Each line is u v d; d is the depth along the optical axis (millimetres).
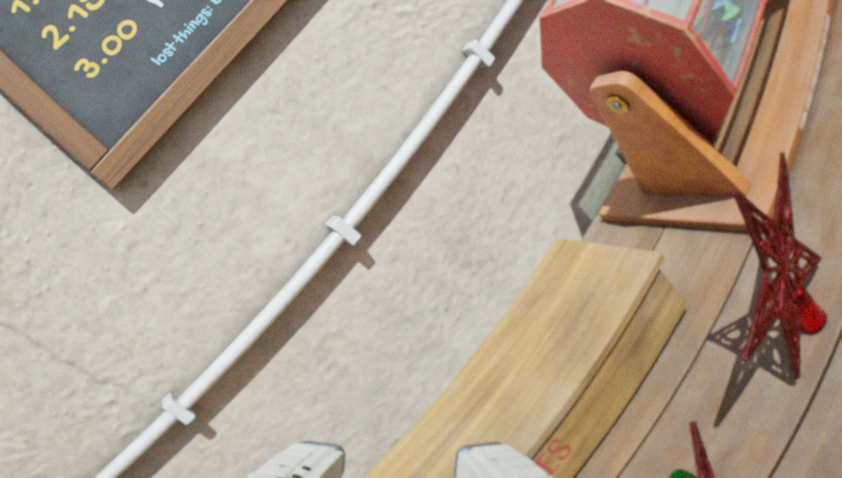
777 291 293
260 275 709
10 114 700
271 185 728
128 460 626
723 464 292
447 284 737
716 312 415
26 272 673
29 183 691
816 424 243
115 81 710
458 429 494
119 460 628
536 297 560
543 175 779
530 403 444
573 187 783
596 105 575
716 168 474
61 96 699
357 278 723
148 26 725
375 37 774
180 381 676
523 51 803
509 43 801
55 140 683
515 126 784
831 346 275
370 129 754
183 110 706
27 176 692
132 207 702
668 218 552
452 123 771
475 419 487
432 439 511
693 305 448
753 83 546
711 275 452
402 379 709
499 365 524
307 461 178
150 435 636
